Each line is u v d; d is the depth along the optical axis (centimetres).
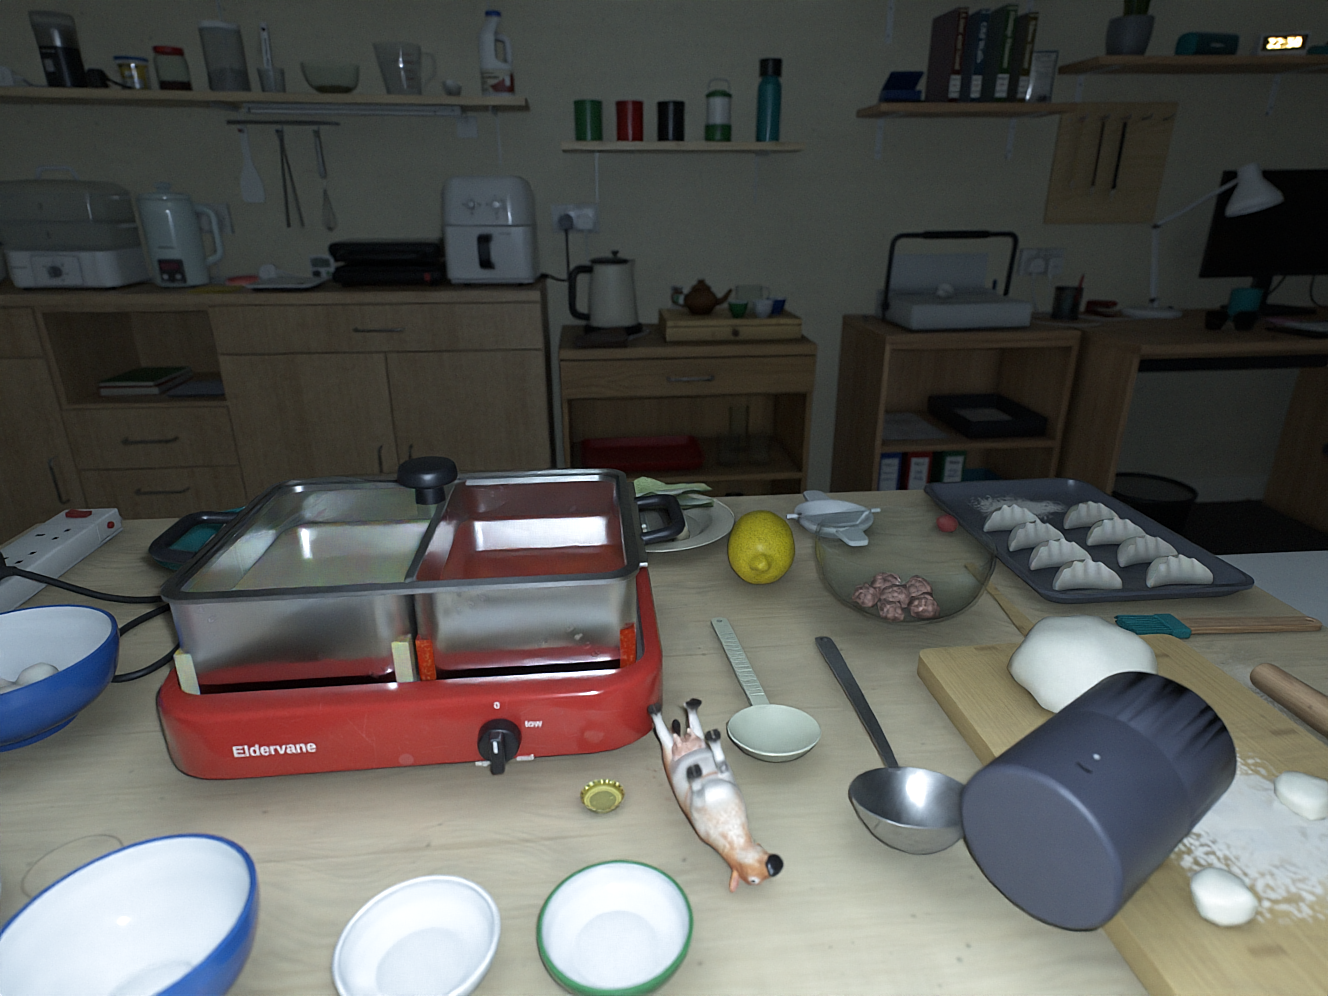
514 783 58.0
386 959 44.4
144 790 57.7
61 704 60.6
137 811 55.8
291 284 216.1
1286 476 300.0
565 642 58.2
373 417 226.7
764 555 82.0
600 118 233.4
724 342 235.1
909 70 249.6
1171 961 42.7
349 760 56.2
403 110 223.4
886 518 104.3
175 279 219.3
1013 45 237.6
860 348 255.8
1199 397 299.0
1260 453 309.9
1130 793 42.8
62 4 222.8
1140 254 277.6
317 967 44.6
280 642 55.9
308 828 54.1
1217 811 52.6
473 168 246.9
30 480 223.5
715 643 75.7
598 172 250.8
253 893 41.8
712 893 49.0
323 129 239.3
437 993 42.5
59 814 55.6
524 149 246.5
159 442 219.8
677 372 230.9
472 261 221.4
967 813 46.9
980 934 46.4
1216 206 256.3
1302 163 272.3
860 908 48.0
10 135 232.3
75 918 43.4
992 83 236.2
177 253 218.1
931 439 253.0
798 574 89.2
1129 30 236.9
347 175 244.2
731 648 73.0
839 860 51.4
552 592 56.7
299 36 230.6
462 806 55.9
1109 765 43.7
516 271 223.0
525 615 57.1
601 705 56.8
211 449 225.4
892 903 48.3
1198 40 239.9
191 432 223.2
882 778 55.5
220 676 56.4
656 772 59.1
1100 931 46.6
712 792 49.4
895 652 74.2
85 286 215.9
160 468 225.9
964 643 75.7
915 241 268.2
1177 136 264.9
